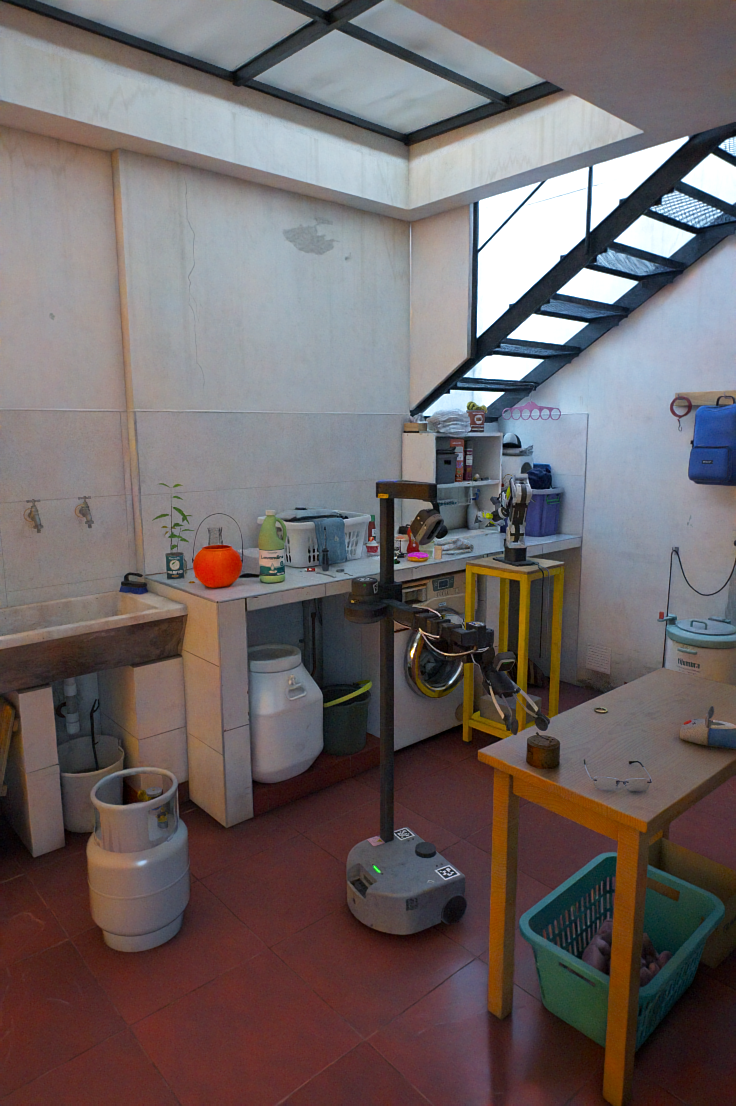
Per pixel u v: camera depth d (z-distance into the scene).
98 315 3.000
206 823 2.919
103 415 3.061
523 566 3.351
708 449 3.486
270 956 2.180
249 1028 1.918
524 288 4.415
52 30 2.551
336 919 2.343
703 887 2.347
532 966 2.133
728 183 3.472
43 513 2.951
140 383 3.083
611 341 4.020
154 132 2.832
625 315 3.895
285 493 3.643
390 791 2.473
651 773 1.717
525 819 2.935
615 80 2.362
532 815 2.965
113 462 3.115
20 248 2.776
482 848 2.734
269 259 3.419
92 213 2.933
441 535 2.275
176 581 3.080
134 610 3.051
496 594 3.837
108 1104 1.704
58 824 2.733
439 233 3.824
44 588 2.991
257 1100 1.712
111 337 3.047
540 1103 1.701
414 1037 1.887
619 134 2.852
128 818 2.127
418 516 2.233
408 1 1.919
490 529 4.450
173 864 2.203
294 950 2.205
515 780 1.821
